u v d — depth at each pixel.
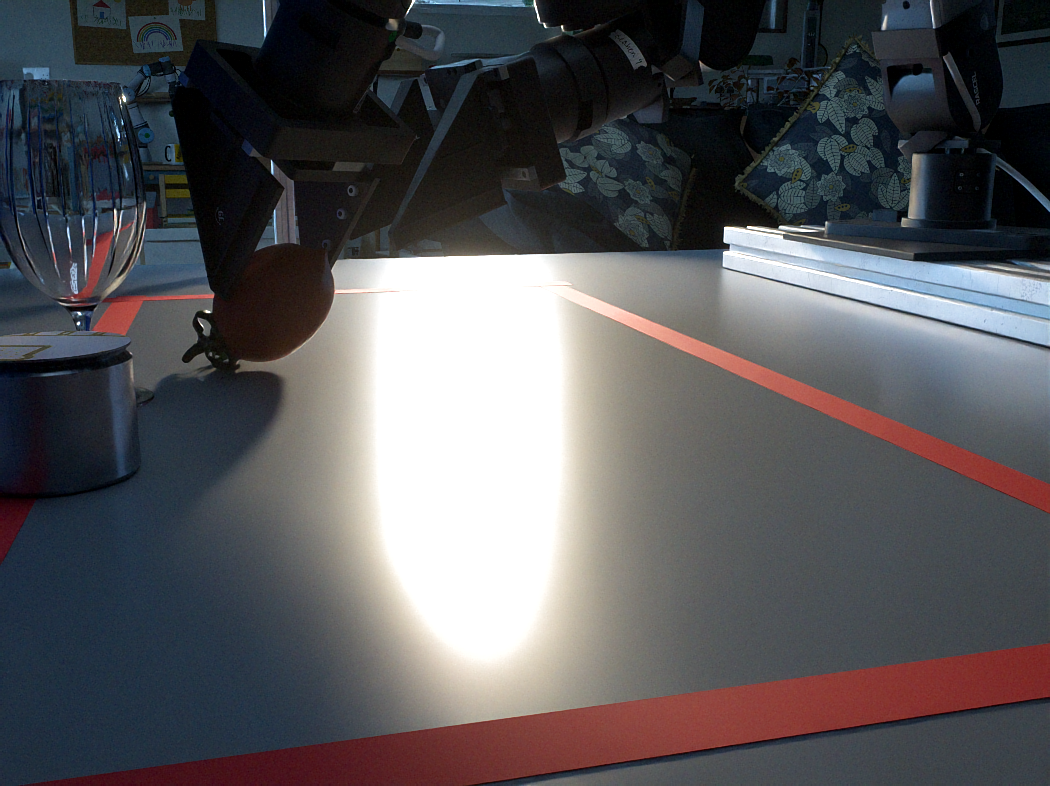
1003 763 0.220
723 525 0.356
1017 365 0.612
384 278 1.002
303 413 0.503
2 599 0.299
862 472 0.414
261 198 0.548
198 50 0.534
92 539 0.344
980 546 0.338
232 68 0.532
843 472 0.414
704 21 0.684
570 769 0.217
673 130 3.068
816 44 6.071
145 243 4.835
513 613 0.290
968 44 0.800
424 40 7.119
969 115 0.816
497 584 0.309
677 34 0.678
